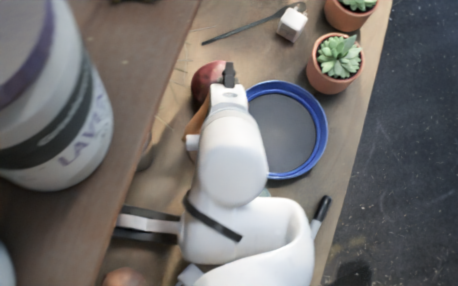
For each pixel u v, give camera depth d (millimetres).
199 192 534
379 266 1767
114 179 393
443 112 1933
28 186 360
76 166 346
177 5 434
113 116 405
